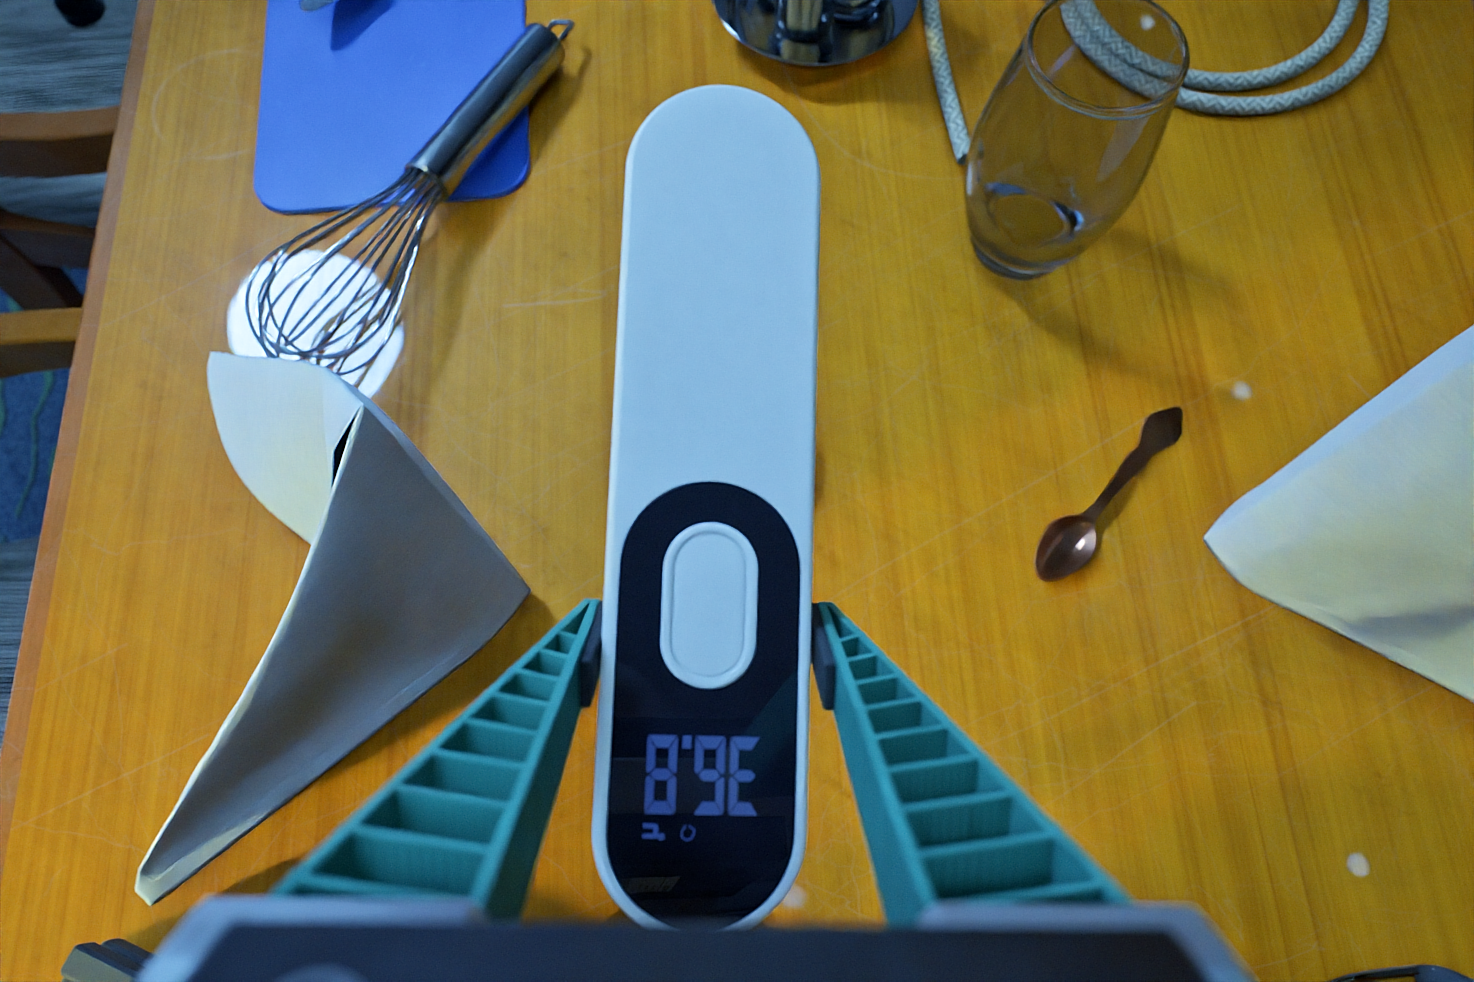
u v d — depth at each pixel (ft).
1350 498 1.211
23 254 3.072
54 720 1.445
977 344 1.640
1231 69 1.825
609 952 0.242
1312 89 1.772
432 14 1.861
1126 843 1.383
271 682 1.082
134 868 1.377
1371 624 1.425
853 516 1.543
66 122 2.158
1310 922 1.348
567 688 0.509
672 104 0.638
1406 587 1.307
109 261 1.700
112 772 1.420
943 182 1.746
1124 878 1.368
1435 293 1.669
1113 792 1.405
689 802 0.579
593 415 1.601
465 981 0.231
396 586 1.108
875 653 0.561
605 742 0.579
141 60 1.842
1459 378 0.996
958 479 1.562
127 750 1.430
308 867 0.342
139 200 1.740
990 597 1.499
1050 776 1.413
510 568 1.383
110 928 1.352
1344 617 1.443
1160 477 1.562
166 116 1.800
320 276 1.688
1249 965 1.331
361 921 0.251
